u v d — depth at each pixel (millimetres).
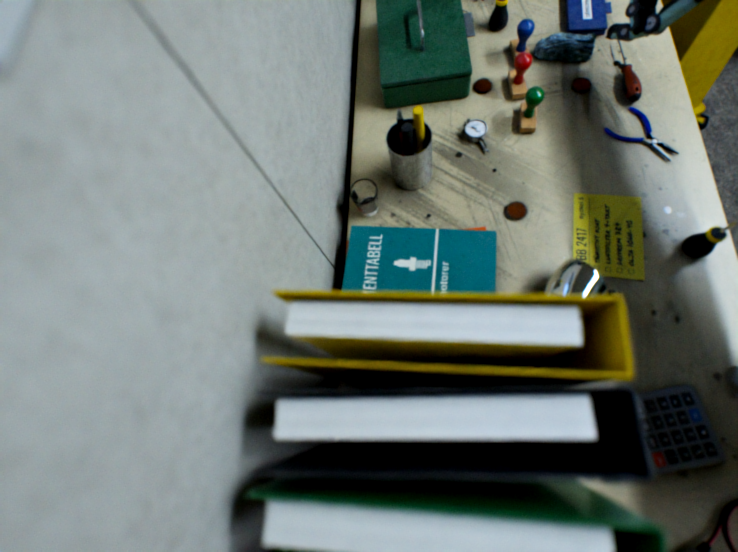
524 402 263
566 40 687
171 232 242
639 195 614
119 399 200
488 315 286
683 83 669
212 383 283
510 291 594
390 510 254
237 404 318
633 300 564
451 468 271
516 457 322
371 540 250
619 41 699
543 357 347
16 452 150
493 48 754
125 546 202
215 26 297
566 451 357
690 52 1044
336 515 257
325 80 606
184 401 251
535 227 622
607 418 285
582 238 604
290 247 444
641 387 525
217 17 300
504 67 735
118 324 200
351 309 303
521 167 661
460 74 671
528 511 243
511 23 768
